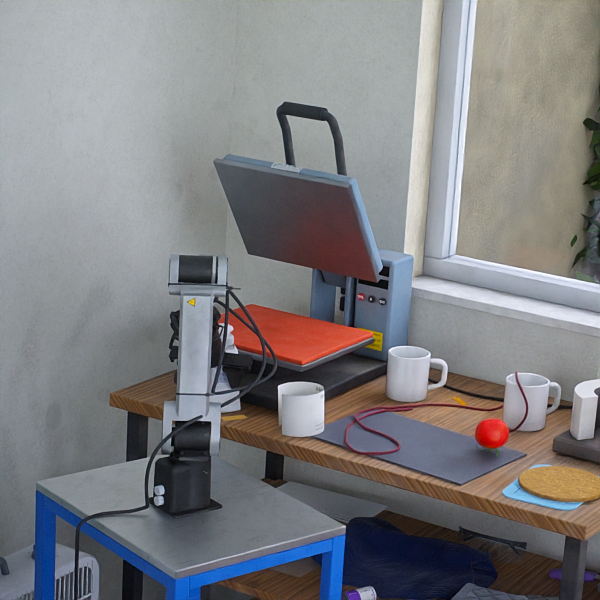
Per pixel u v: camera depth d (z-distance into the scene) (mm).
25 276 3348
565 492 2991
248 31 3737
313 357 3301
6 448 3403
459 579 3364
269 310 3576
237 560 2711
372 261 3399
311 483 3899
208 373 2835
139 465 3039
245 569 2728
